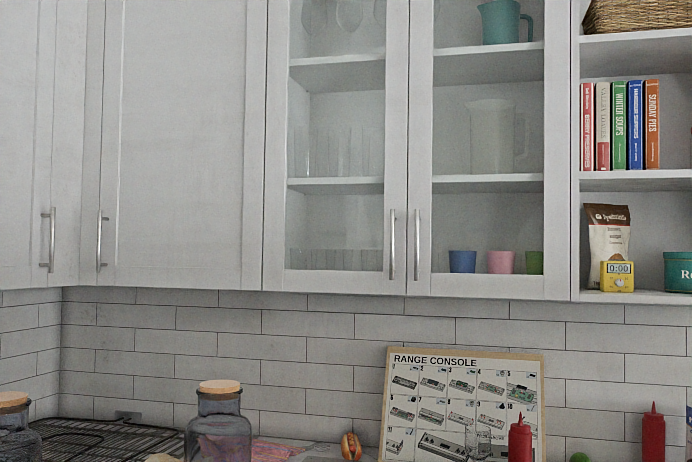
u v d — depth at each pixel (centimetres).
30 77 154.1
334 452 175.5
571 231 138.0
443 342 176.5
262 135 158.3
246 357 191.9
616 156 146.8
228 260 160.2
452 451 161.3
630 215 163.9
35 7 155.6
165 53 167.6
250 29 160.4
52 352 206.0
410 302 179.4
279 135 157.0
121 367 203.2
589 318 166.7
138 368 201.6
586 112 148.9
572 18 139.8
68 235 166.7
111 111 170.2
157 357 199.9
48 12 158.9
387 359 175.7
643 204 163.2
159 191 166.3
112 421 189.0
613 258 153.1
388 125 149.8
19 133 150.7
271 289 155.9
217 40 163.7
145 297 202.0
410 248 147.2
